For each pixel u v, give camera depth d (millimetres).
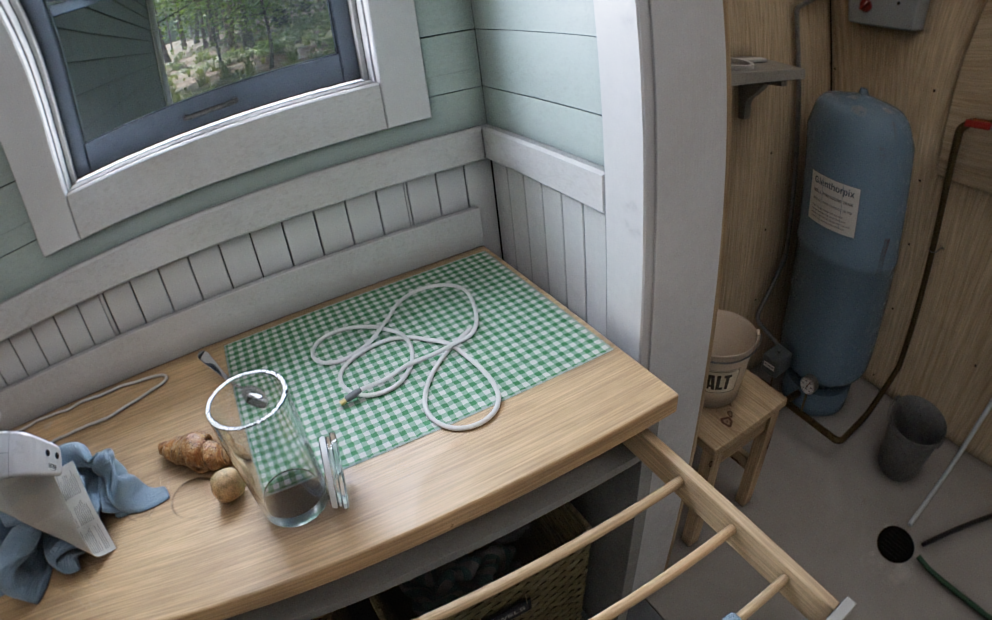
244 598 570
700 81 694
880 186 1280
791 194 1719
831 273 1519
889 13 1212
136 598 554
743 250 1741
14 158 685
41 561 585
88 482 685
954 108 1198
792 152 1660
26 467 456
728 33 685
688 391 1011
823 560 1340
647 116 686
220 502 699
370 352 956
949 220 1354
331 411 839
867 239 1383
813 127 1407
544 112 925
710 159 768
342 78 993
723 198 819
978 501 1312
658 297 845
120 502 672
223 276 1014
